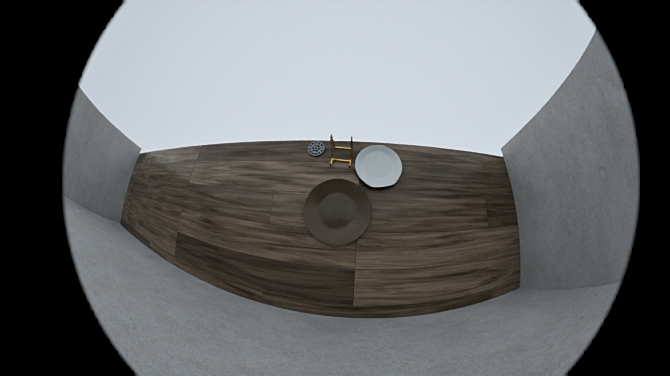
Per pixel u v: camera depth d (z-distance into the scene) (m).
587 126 0.249
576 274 0.245
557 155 0.487
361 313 0.669
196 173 0.956
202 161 0.992
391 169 0.936
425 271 0.737
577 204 0.341
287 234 0.816
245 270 0.737
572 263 0.296
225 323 0.366
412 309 0.666
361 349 0.380
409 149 0.991
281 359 0.275
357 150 0.990
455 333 0.399
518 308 0.394
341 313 0.670
